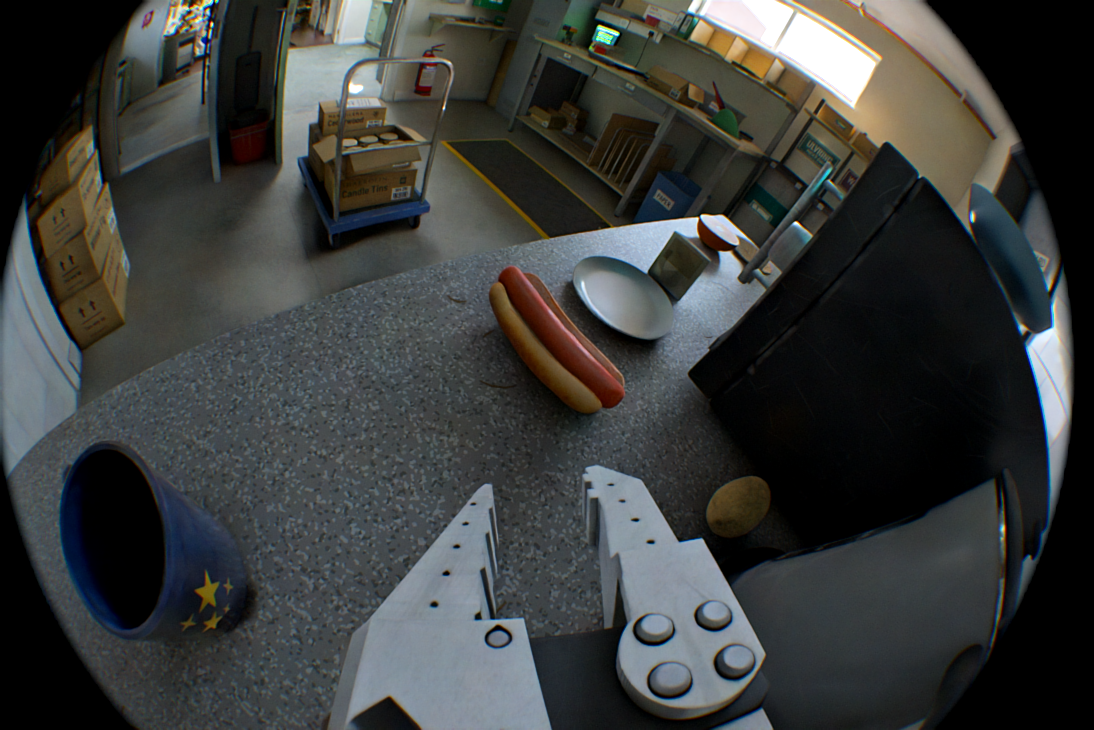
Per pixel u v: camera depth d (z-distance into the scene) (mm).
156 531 125
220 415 187
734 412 290
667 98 1744
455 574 75
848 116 1404
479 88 3097
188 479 157
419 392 247
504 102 2965
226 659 110
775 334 242
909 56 728
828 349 211
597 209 2417
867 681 68
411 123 2473
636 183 2214
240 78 1490
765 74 1522
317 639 142
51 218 309
